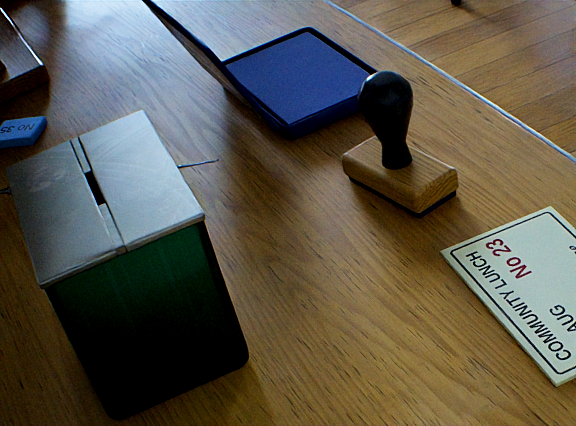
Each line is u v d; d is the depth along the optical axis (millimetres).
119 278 411
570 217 524
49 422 464
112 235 408
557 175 550
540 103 1858
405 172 535
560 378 446
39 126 647
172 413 460
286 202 559
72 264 398
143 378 449
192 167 595
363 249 524
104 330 423
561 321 470
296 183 570
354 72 628
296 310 498
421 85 628
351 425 444
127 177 436
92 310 414
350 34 687
